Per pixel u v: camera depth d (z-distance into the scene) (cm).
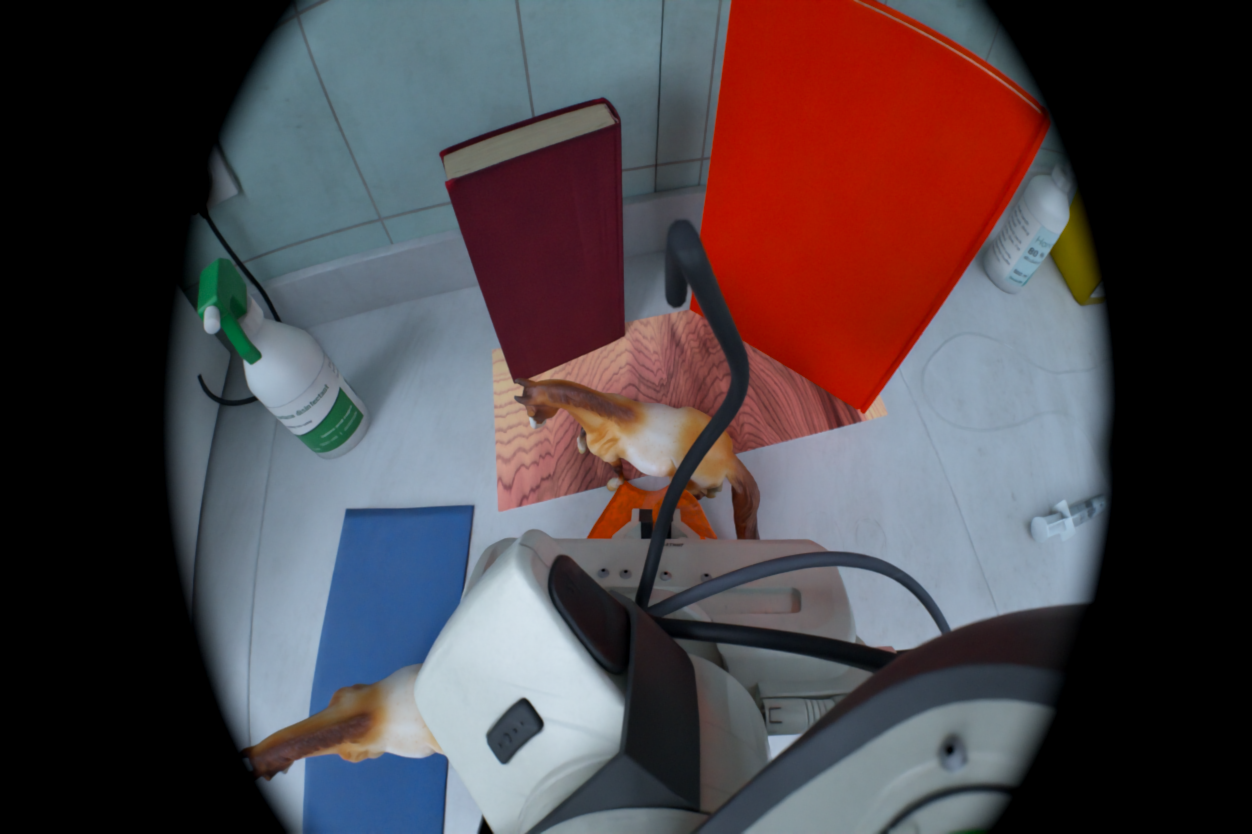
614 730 10.9
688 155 50.6
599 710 11.0
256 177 38.5
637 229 55.3
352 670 37.0
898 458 46.9
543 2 35.5
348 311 53.3
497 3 34.7
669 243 7.2
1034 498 45.0
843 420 48.5
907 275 35.3
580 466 45.8
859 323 41.4
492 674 11.7
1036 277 59.7
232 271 30.4
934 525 43.8
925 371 51.8
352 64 34.6
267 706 35.3
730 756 11.4
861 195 33.4
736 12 29.8
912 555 42.5
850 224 35.6
